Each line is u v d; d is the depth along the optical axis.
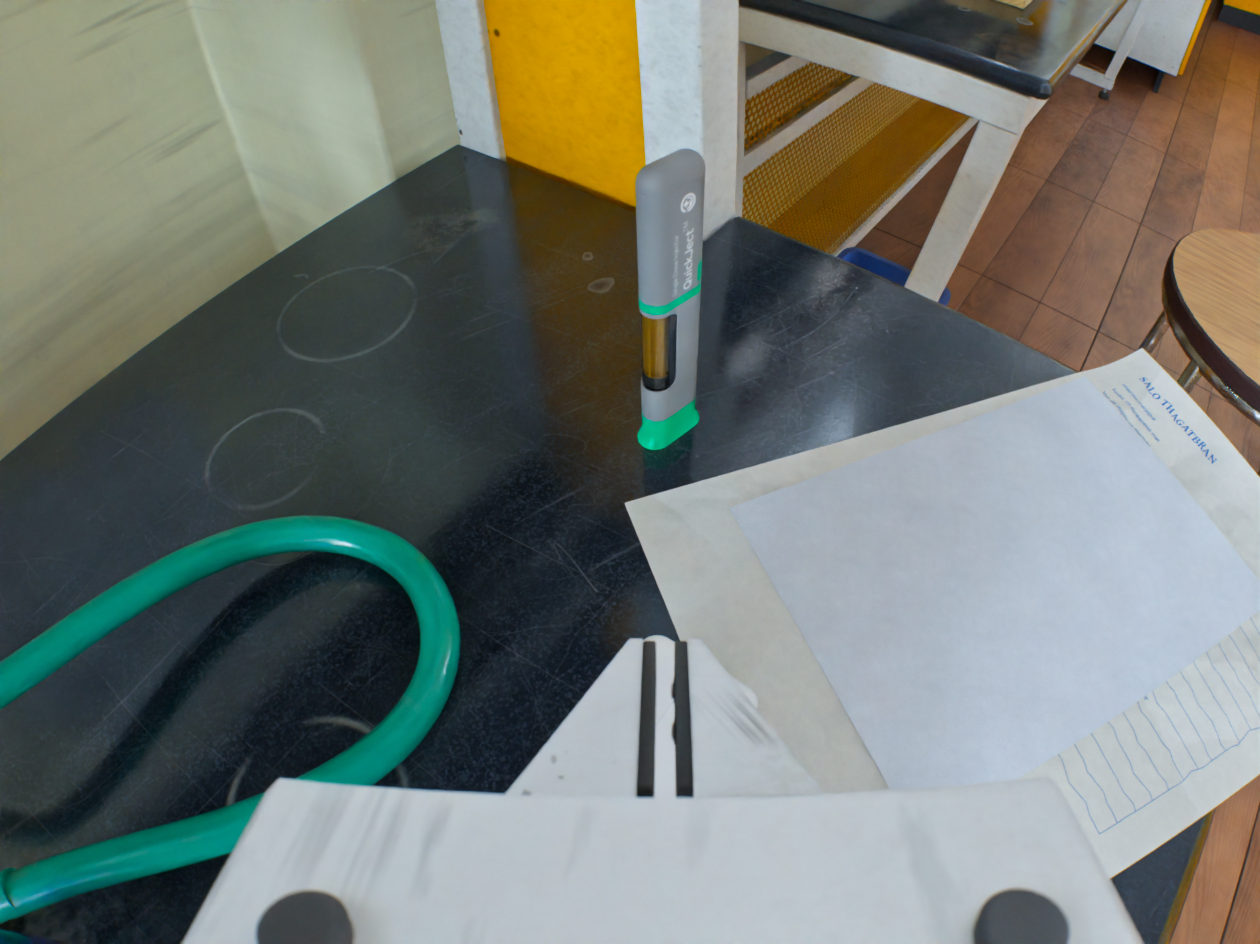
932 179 1.968
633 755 0.093
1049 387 0.363
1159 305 1.652
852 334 0.389
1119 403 0.356
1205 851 0.906
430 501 0.330
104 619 0.255
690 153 0.248
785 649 0.283
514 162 0.511
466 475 0.338
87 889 0.197
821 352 0.381
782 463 0.337
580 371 0.376
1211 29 3.113
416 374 0.378
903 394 0.362
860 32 0.685
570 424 0.355
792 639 0.286
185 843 0.208
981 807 0.051
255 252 0.725
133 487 0.339
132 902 0.224
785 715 0.268
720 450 0.343
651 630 0.291
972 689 0.269
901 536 0.312
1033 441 0.341
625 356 0.381
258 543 0.293
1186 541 0.304
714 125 0.396
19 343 0.560
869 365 0.375
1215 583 0.289
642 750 0.096
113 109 0.532
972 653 0.278
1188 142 2.226
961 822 0.050
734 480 0.332
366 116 0.492
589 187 0.482
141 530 0.323
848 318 0.396
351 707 0.273
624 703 0.103
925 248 0.811
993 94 0.643
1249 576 0.290
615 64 0.401
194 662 0.283
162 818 0.244
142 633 0.291
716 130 0.400
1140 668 0.269
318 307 0.414
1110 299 1.663
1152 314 1.630
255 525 0.296
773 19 0.735
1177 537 0.305
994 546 0.307
